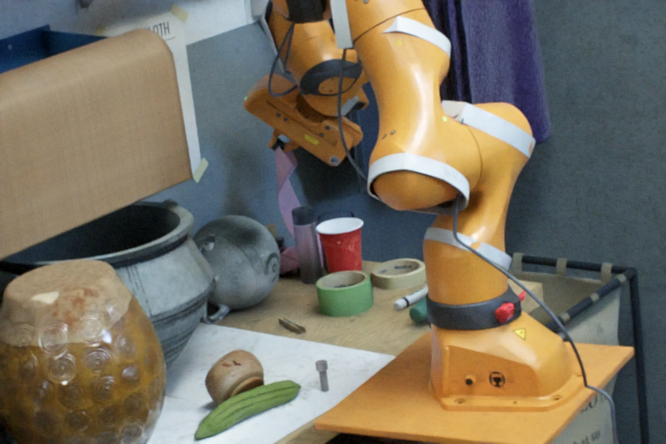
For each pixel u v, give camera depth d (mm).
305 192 3280
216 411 2397
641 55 3311
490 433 2224
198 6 3006
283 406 2467
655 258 3440
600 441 3336
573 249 3563
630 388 3581
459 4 3070
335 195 3352
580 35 3386
